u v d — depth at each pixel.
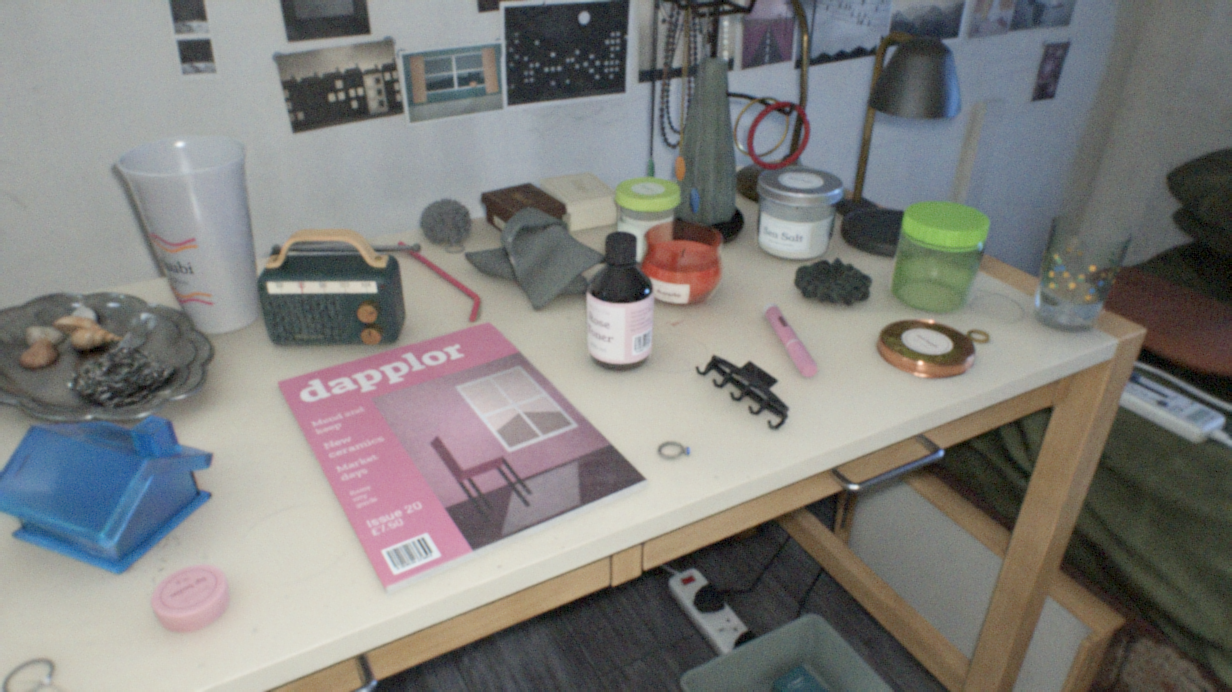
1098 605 1.176
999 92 1.769
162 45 1.022
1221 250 1.509
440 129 1.231
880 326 0.910
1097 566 1.169
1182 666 1.110
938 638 1.287
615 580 0.726
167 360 0.833
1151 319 1.256
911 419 0.771
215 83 1.067
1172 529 1.068
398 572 0.600
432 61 1.180
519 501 0.663
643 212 1.019
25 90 0.978
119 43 1.001
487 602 0.613
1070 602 1.180
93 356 0.838
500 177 1.311
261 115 1.109
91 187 1.053
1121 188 2.027
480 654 1.460
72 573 0.606
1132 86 1.950
